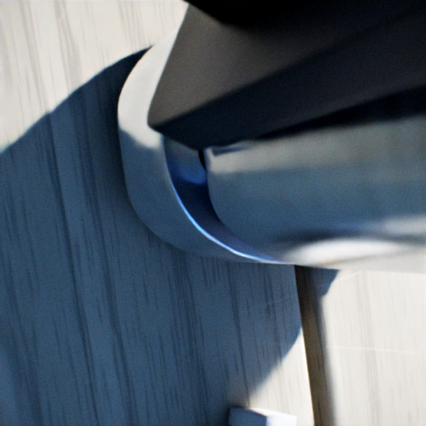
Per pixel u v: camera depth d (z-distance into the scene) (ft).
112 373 0.324
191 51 0.216
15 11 0.290
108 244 0.323
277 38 0.164
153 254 0.343
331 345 0.453
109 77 0.325
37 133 0.297
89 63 0.317
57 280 0.303
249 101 0.176
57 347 0.302
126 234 0.331
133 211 0.334
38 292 0.296
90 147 0.317
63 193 0.306
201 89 0.194
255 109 0.179
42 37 0.299
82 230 0.313
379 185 0.202
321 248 0.247
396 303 0.511
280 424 0.370
